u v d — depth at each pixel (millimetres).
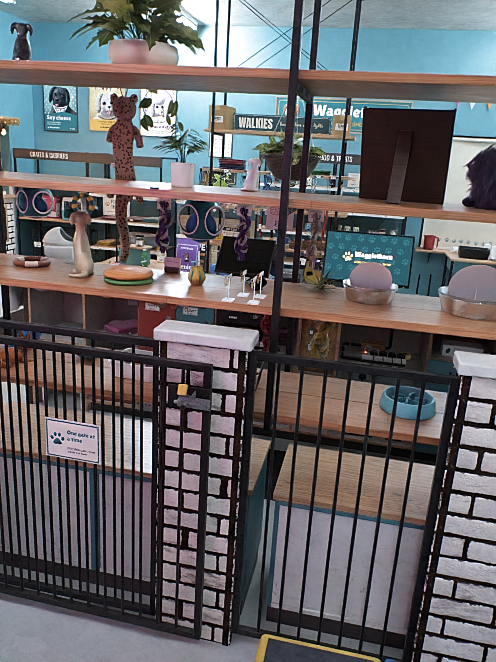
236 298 2011
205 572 2082
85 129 8048
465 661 1958
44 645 2104
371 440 3617
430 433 1954
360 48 7050
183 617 2164
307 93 1960
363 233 3547
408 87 1743
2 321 1991
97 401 3945
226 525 2007
